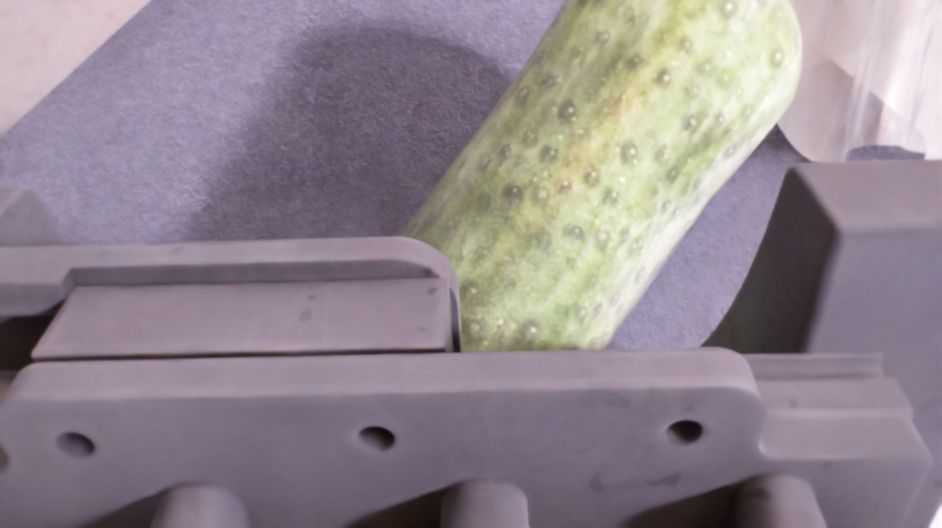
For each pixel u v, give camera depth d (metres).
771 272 0.077
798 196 0.070
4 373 0.062
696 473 0.054
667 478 0.054
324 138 0.253
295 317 0.057
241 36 0.261
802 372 0.060
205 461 0.053
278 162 0.252
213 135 0.255
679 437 0.053
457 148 0.251
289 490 0.055
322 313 0.058
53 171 0.255
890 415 0.055
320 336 0.056
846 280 0.067
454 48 0.257
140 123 0.257
